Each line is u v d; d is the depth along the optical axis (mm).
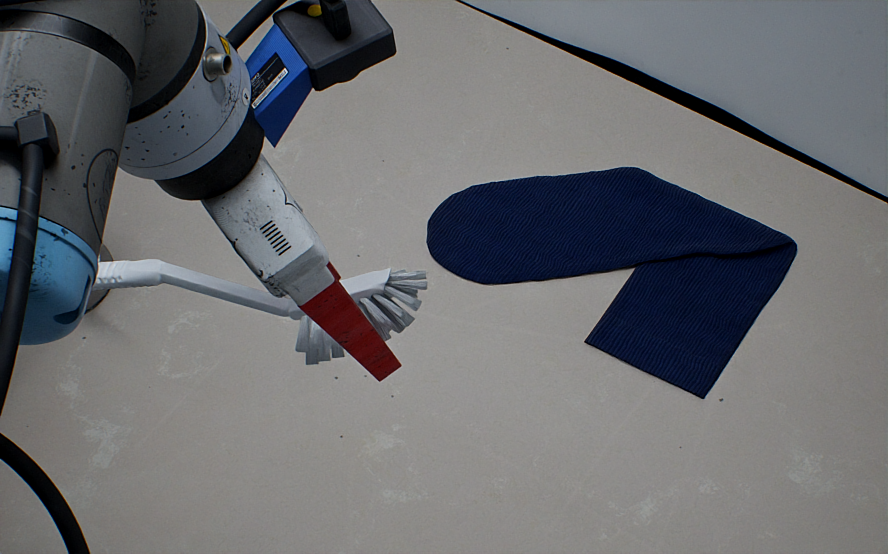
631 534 1309
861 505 1321
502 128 1491
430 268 1422
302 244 891
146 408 1358
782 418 1357
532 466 1336
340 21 876
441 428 1351
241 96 862
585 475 1333
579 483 1329
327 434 1348
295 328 1394
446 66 1523
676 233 1433
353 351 988
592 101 1505
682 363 1377
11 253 724
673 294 1408
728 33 1445
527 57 1528
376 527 1311
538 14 1529
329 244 1433
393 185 1461
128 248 1430
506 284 1415
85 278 747
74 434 1347
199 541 1304
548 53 1531
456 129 1490
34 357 1380
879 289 1415
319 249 896
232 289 1034
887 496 1325
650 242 1429
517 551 1302
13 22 759
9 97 745
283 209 890
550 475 1333
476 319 1399
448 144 1482
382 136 1486
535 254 1425
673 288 1410
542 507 1319
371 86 1512
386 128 1490
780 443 1347
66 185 742
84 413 1356
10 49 753
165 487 1325
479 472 1333
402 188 1460
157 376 1372
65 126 747
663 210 1443
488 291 1412
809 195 1459
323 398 1364
